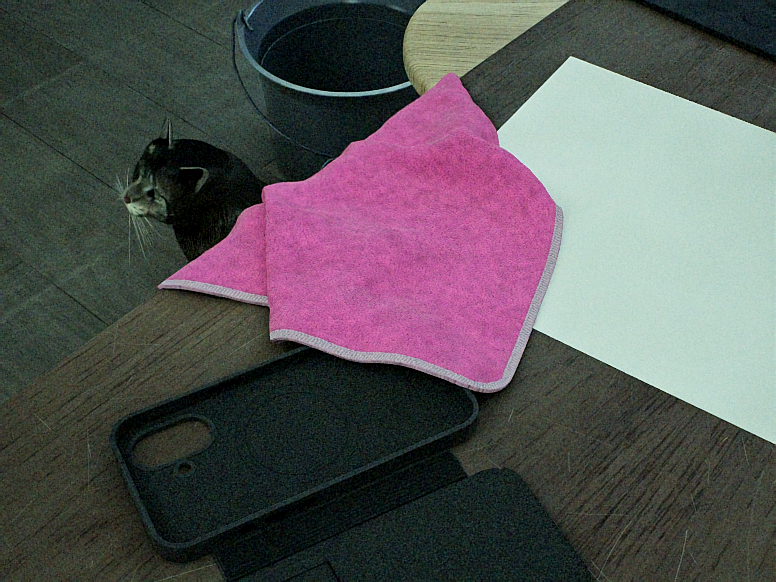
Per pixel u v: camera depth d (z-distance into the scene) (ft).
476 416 1.659
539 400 1.727
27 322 5.112
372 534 1.550
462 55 3.998
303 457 1.643
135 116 6.138
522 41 2.377
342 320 1.771
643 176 2.080
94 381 1.750
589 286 1.890
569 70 2.303
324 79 6.015
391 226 1.971
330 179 2.028
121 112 6.161
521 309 1.841
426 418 1.692
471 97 2.245
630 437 1.680
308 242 1.898
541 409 1.716
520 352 1.780
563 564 1.519
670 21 2.431
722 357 1.786
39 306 5.180
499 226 1.971
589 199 2.037
